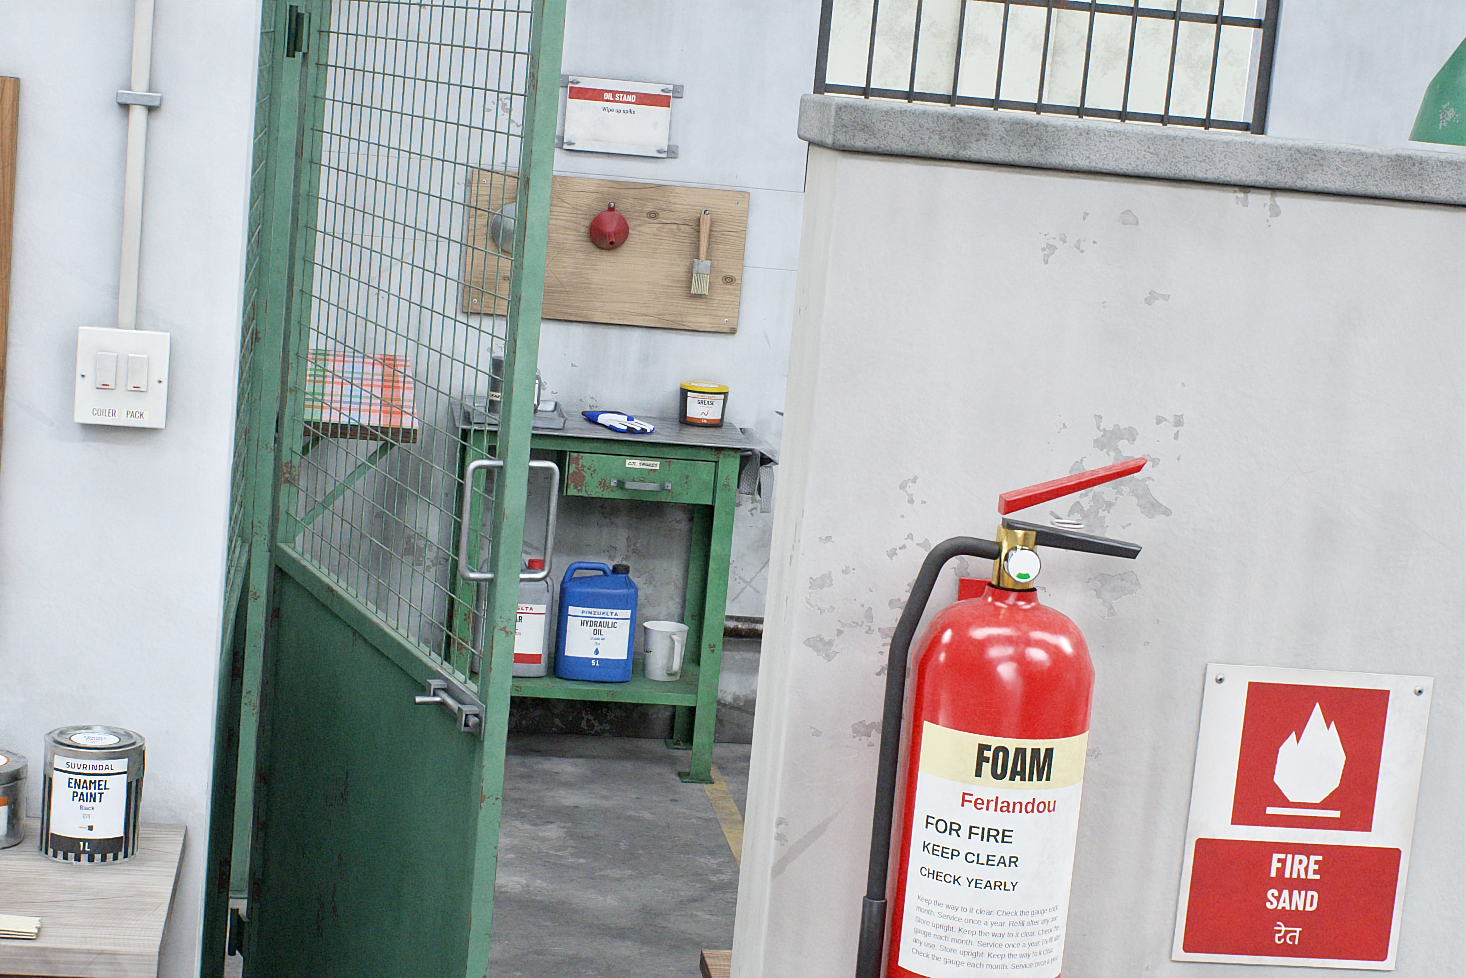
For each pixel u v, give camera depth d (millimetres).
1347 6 7020
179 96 3015
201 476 3089
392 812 3732
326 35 4166
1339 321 2249
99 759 2951
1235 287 2232
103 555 3088
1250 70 7109
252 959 4390
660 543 7012
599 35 6773
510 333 3289
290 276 4231
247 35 3013
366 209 6767
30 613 3088
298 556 4185
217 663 3203
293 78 5283
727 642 7081
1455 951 2359
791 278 6942
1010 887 2111
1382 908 2339
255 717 5485
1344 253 2239
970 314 2205
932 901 2125
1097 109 7036
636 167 6841
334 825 3992
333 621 4018
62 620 3095
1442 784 2331
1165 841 2305
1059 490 2126
